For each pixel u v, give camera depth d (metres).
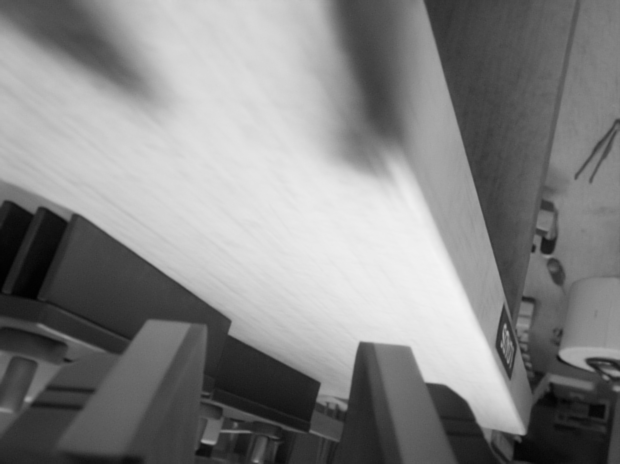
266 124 0.082
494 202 0.357
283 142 0.086
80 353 0.163
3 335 0.139
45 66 0.080
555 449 2.564
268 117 0.080
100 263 0.144
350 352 0.220
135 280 0.158
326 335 0.201
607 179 0.710
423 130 0.092
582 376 1.645
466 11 0.400
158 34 0.069
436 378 0.232
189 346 0.079
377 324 0.173
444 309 0.145
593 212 0.790
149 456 0.058
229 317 0.208
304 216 0.110
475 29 0.395
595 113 0.603
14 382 0.140
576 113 0.609
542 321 1.267
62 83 0.084
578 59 0.539
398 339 0.184
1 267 0.138
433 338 0.174
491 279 0.164
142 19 0.067
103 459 0.054
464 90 0.382
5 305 0.131
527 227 0.350
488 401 0.256
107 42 0.072
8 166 0.118
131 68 0.076
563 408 2.307
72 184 0.120
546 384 1.933
